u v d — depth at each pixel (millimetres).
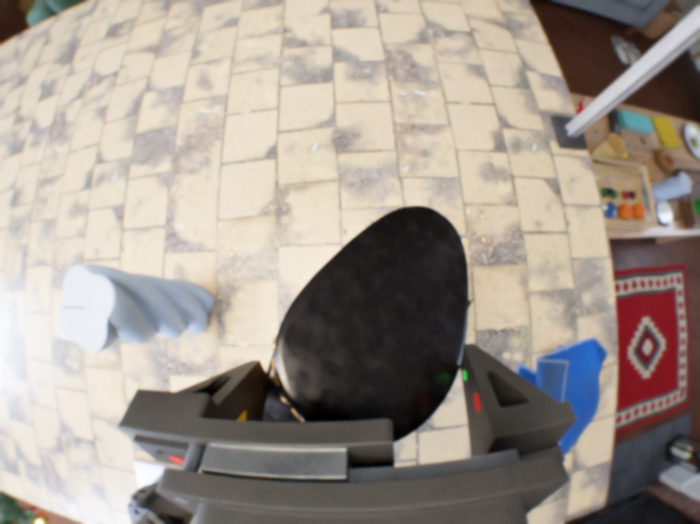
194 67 455
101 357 391
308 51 455
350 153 428
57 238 417
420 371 128
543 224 414
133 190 426
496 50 457
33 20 621
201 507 61
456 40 459
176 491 60
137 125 442
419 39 458
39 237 418
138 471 358
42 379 384
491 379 113
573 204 418
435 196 419
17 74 480
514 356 390
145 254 412
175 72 455
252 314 400
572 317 395
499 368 111
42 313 400
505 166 426
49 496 352
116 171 431
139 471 358
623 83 285
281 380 113
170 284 311
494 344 392
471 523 52
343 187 422
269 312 400
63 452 367
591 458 364
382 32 461
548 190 421
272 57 454
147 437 84
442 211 417
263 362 392
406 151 428
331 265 135
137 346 394
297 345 119
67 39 486
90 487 359
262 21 468
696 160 937
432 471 68
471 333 395
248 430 76
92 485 360
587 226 413
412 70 448
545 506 355
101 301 204
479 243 411
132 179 428
